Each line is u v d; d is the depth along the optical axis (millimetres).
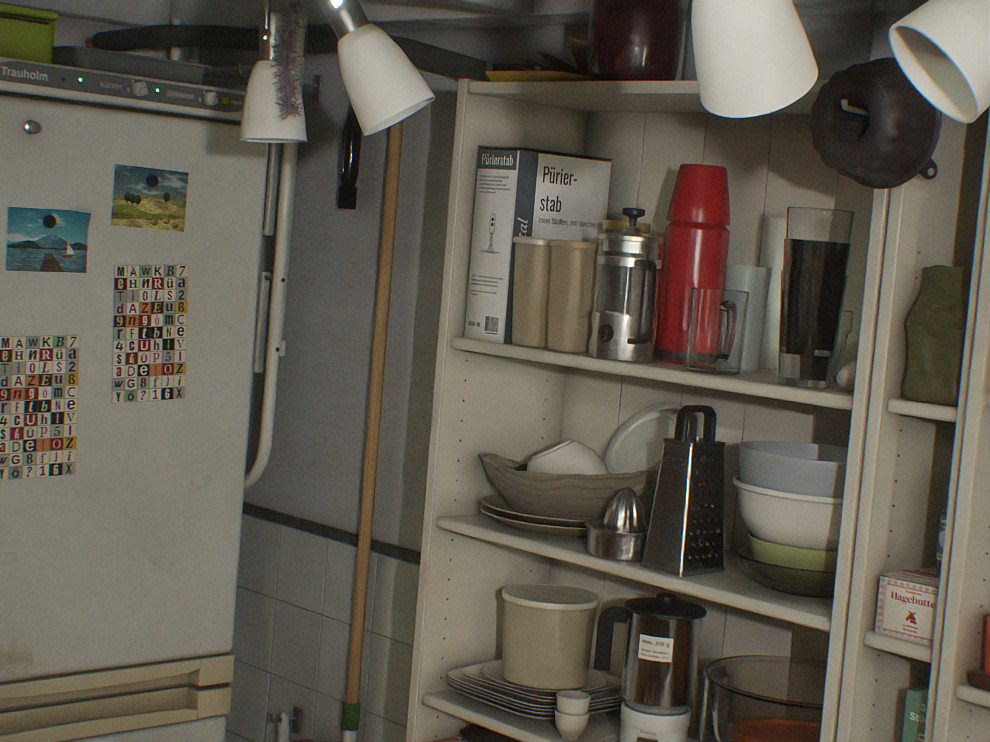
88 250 2953
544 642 2990
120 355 3017
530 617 2966
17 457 2905
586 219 2806
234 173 3136
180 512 3140
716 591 2386
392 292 3321
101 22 3615
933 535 2306
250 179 3161
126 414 3040
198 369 3131
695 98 2482
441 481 2790
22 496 2921
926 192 2204
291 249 3546
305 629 3496
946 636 2105
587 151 2922
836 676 2230
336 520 3440
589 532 2566
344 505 3422
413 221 3279
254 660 3618
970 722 2141
